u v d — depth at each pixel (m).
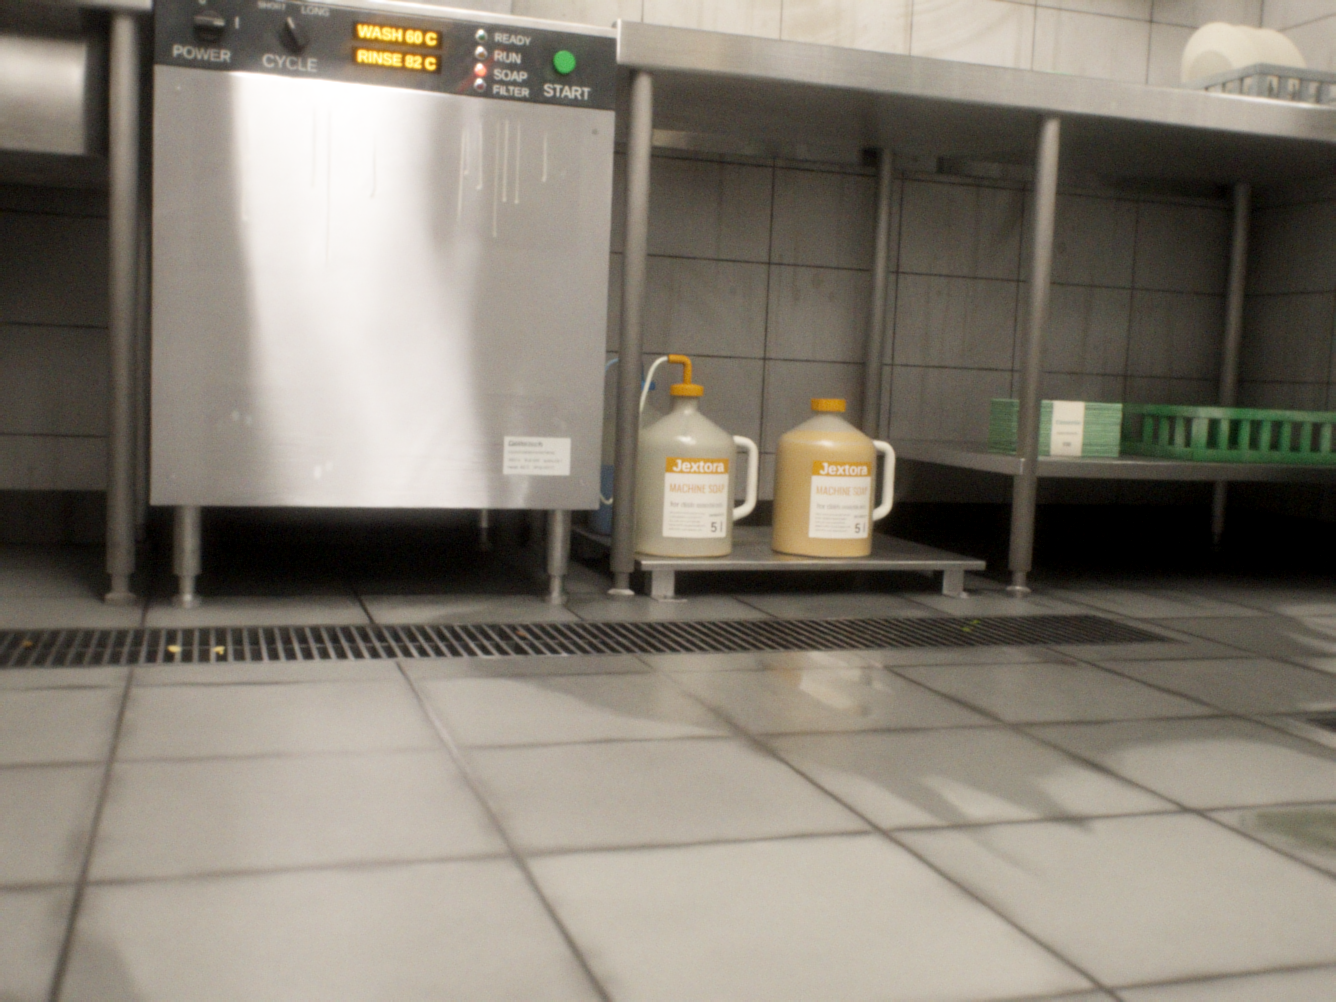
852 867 1.055
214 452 1.959
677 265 2.918
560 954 0.876
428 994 0.812
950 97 2.278
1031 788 1.283
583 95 2.069
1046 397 3.217
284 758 1.277
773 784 1.261
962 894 1.009
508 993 0.818
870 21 2.997
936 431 3.139
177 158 1.908
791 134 2.841
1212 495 3.308
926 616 2.211
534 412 2.092
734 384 2.982
